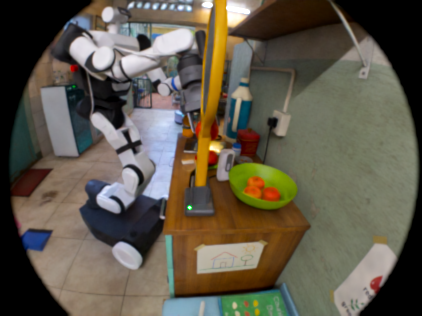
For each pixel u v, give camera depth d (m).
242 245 0.538
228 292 0.693
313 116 0.541
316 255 0.499
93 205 1.282
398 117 0.283
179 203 0.556
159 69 1.024
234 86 1.562
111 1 3.387
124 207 1.189
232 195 0.622
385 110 0.312
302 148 0.595
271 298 0.600
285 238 0.552
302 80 0.593
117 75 0.540
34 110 1.858
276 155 0.769
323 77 0.491
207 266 0.573
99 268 1.056
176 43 0.475
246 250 0.554
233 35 0.860
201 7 3.845
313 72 0.534
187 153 0.878
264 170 0.689
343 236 0.411
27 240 1.076
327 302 0.429
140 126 3.551
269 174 0.683
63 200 1.526
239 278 0.643
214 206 0.562
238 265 0.593
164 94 1.063
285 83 0.704
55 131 1.989
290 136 0.668
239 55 1.425
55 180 1.754
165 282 1.051
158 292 0.992
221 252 0.543
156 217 1.265
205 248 0.523
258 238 0.533
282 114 0.665
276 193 0.569
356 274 0.356
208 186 0.506
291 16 0.454
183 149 0.915
